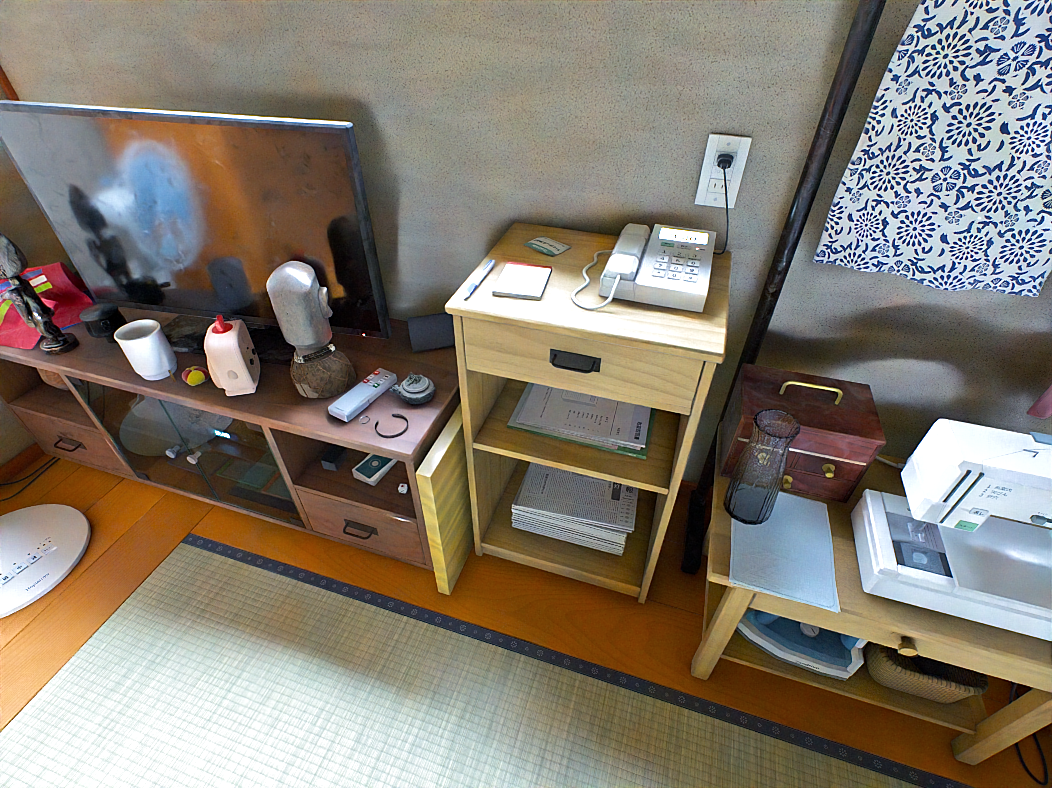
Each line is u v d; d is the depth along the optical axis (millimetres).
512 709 1074
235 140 945
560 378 894
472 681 1114
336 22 1003
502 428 1104
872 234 859
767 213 980
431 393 1082
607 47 896
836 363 1121
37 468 1545
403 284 1342
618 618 1217
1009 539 822
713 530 922
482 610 1230
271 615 1218
